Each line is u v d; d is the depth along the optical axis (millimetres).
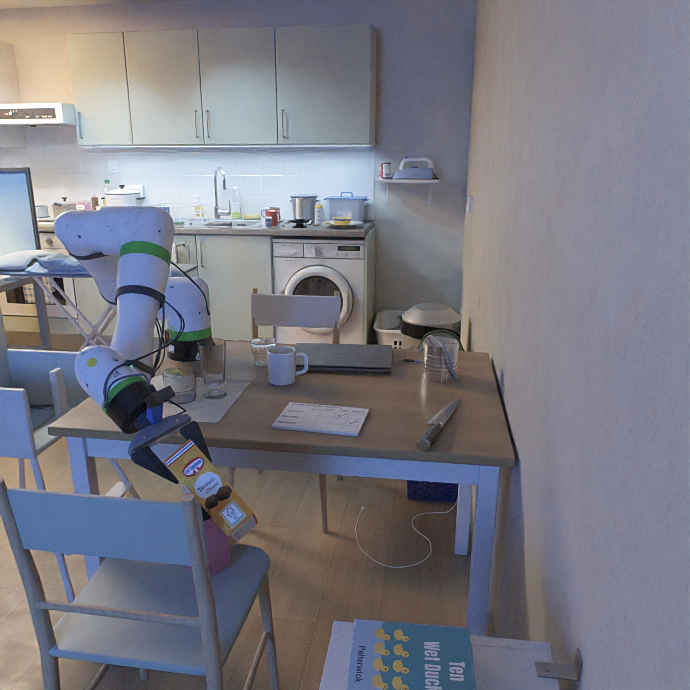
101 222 1520
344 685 760
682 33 528
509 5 1929
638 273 620
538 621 1048
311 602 1965
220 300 4091
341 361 1875
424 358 1780
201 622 1103
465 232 4068
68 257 2918
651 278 582
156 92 4007
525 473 1255
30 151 4573
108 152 4489
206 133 4039
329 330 4018
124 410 1210
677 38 539
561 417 945
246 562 1445
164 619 1112
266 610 1516
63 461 2861
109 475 2738
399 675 726
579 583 793
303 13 4033
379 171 4083
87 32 4266
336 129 3914
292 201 4199
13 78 4384
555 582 932
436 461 1360
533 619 1094
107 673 1690
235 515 1082
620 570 633
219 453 1481
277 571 2111
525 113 1478
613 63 739
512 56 1795
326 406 1585
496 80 2277
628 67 679
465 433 1449
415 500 2544
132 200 4308
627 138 673
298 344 2041
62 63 4354
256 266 3987
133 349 1405
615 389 679
